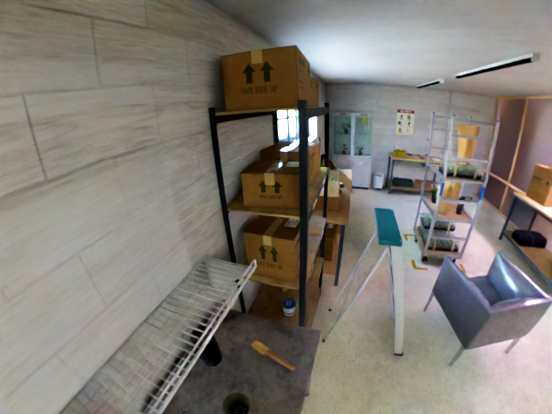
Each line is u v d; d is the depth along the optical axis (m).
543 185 1.989
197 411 0.683
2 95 0.264
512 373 1.122
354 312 2.090
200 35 0.813
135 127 0.617
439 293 1.692
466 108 3.880
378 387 1.358
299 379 0.813
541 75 1.334
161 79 0.677
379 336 1.788
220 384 0.799
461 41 1.095
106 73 0.481
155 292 0.753
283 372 0.849
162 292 0.789
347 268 2.726
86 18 0.379
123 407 0.556
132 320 0.644
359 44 1.559
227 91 0.926
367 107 4.725
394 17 0.948
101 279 0.540
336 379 1.479
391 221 1.399
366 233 3.427
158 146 0.723
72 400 0.389
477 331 1.133
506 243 2.678
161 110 0.708
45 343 0.363
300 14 1.014
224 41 0.986
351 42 1.521
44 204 0.383
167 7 0.611
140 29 0.542
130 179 0.628
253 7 0.904
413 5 0.771
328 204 2.293
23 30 0.264
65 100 0.394
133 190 0.643
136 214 0.663
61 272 0.424
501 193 3.617
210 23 0.855
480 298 1.180
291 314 1.545
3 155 0.287
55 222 0.411
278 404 0.717
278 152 1.368
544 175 1.967
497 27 0.763
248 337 1.030
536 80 1.542
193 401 0.720
